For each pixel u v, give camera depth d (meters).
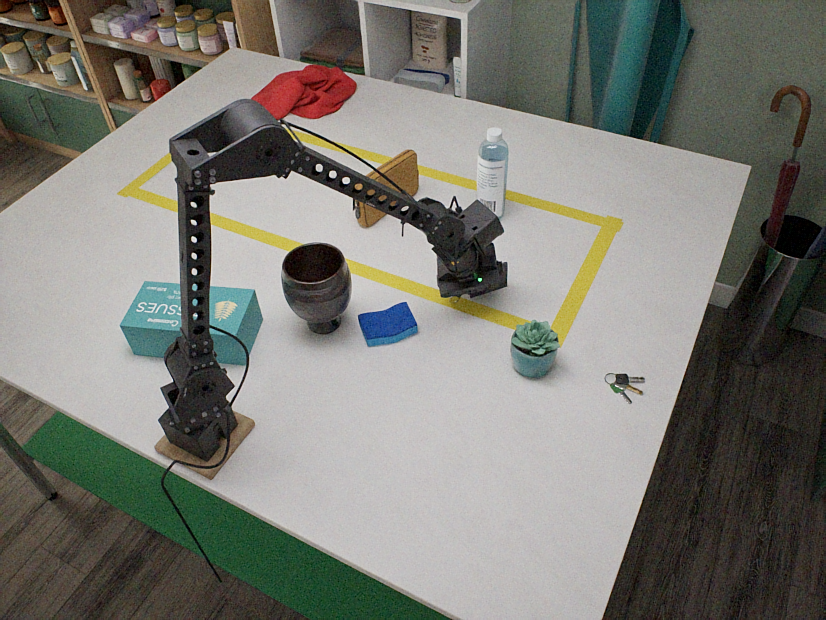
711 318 2.438
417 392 1.235
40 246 1.567
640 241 1.476
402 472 1.127
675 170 1.641
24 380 1.299
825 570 1.813
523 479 1.107
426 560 1.024
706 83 1.982
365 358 1.294
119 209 1.646
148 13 2.642
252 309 1.309
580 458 1.127
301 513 1.086
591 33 2.036
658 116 2.053
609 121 1.978
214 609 1.829
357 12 2.366
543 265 1.441
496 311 1.358
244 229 1.569
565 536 1.038
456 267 1.208
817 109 1.884
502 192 1.486
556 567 1.006
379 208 1.055
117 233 1.584
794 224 2.086
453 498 1.091
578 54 2.107
